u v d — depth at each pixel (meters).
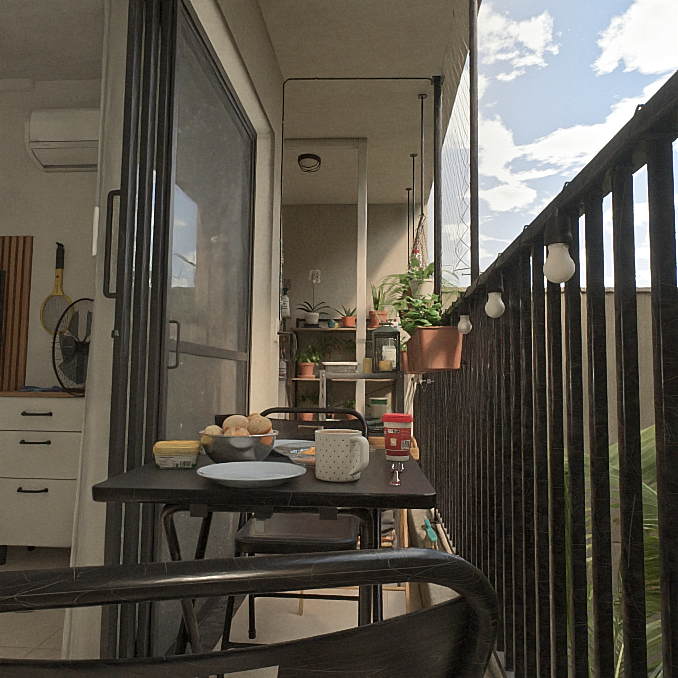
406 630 0.360
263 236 2.858
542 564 1.038
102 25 2.669
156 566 0.314
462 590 0.358
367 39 2.752
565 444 6.177
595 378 0.779
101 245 1.769
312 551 1.585
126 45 1.819
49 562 2.728
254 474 1.046
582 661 0.840
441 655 0.393
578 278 0.885
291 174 4.592
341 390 5.210
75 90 3.162
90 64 3.005
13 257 3.082
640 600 0.662
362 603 1.076
